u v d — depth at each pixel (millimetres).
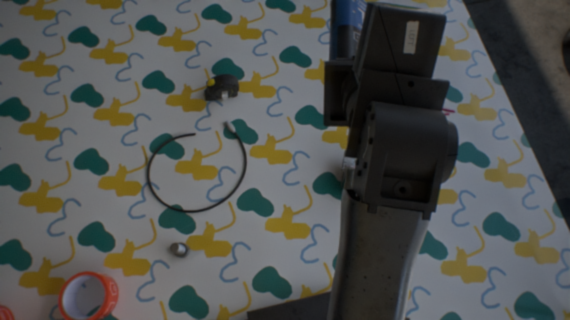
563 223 836
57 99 900
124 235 801
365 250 264
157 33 968
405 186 262
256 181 848
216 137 879
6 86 907
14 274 769
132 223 810
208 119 894
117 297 756
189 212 816
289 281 780
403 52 295
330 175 857
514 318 769
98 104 898
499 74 1986
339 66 412
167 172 849
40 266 775
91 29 967
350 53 513
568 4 2152
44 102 896
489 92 939
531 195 855
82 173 842
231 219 819
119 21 977
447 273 794
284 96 919
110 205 821
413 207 256
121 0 999
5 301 752
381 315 269
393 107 265
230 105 907
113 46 952
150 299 761
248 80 930
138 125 884
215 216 820
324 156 872
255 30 979
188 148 869
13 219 805
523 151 890
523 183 864
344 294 271
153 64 938
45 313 747
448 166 259
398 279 266
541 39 2067
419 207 256
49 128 875
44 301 754
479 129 905
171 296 764
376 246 263
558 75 1995
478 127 907
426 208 256
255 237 808
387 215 258
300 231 814
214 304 762
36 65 928
